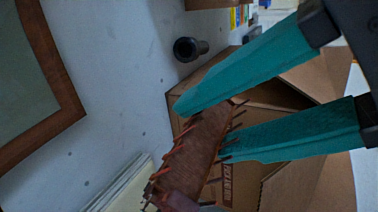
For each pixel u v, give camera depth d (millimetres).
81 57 205
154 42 309
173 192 87
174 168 116
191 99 116
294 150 101
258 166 321
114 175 270
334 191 435
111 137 258
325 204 407
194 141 134
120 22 245
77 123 211
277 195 194
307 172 223
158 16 309
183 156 124
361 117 79
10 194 149
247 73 86
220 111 164
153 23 301
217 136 147
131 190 265
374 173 556
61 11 177
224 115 163
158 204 95
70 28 189
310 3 68
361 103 85
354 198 410
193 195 114
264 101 282
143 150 321
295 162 186
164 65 341
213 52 529
